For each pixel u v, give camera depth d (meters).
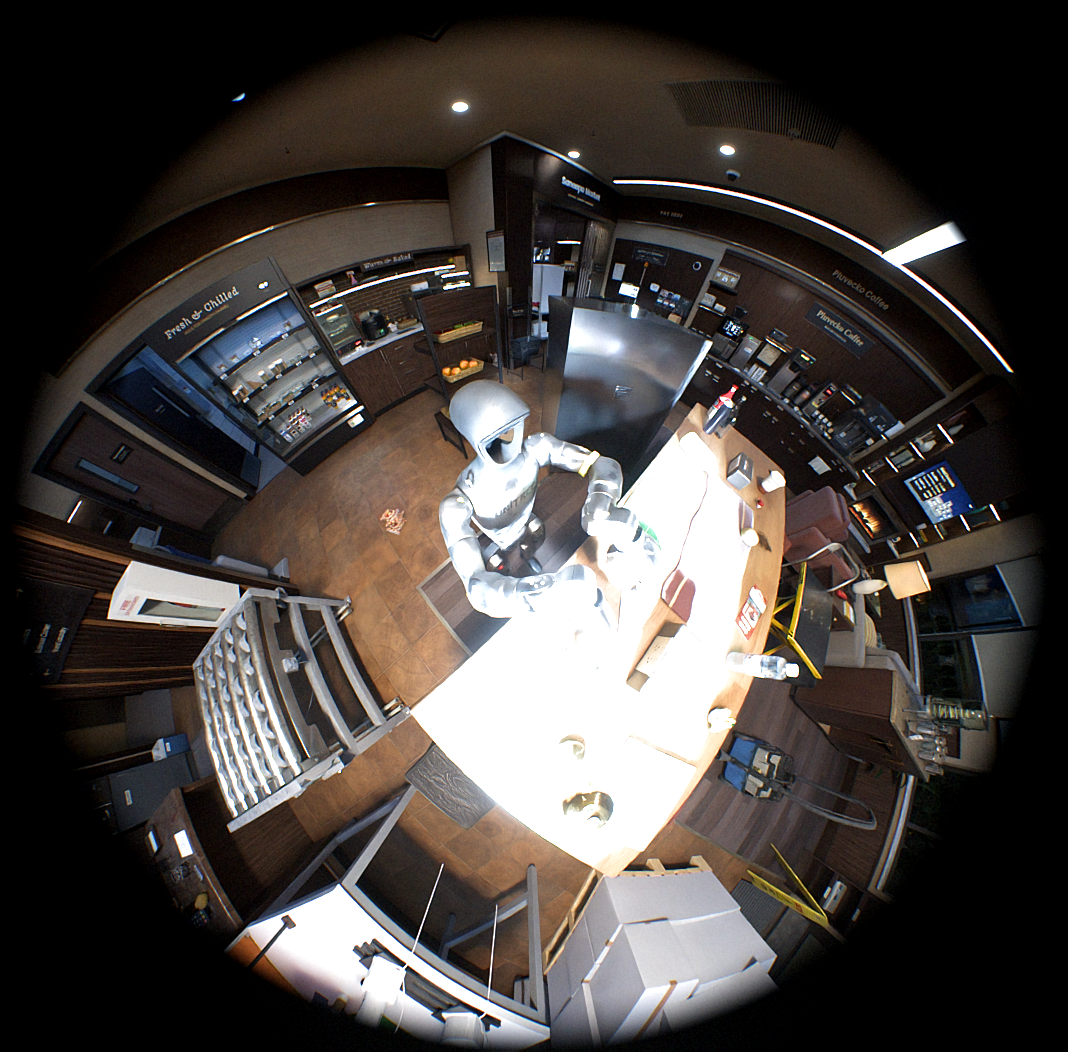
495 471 0.407
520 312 1.987
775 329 1.183
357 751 0.551
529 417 2.211
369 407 2.055
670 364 0.846
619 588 0.529
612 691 0.413
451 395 2.445
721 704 0.370
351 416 1.878
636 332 0.716
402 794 0.608
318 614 1.215
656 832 0.217
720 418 0.765
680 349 0.756
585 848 0.217
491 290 0.851
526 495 0.486
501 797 0.290
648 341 0.749
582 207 1.098
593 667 0.299
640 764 0.316
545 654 0.456
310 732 0.429
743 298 1.266
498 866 0.509
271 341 0.867
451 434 2.072
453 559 0.370
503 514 0.469
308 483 1.797
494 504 0.431
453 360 2.436
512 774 0.320
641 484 0.683
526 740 0.361
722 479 0.732
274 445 1.404
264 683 0.408
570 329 0.716
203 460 0.995
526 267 1.548
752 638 0.446
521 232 1.160
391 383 2.056
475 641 1.243
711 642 0.450
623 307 0.727
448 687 0.411
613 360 0.870
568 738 0.364
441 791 0.423
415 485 1.768
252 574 0.963
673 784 0.279
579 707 0.398
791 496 1.958
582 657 0.452
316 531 1.534
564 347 0.854
